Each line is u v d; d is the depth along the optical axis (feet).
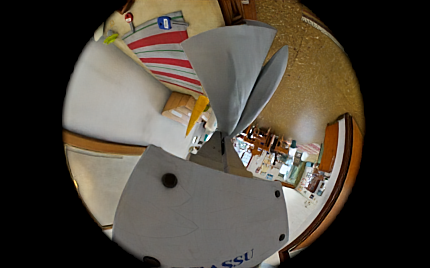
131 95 0.712
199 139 11.840
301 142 6.388
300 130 4.728
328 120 1.830
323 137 3.007
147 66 0.609
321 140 3.434
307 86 1.780
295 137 6.338
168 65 0.534
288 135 6.962
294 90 2.446
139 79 0.720
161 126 1.357
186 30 0.213
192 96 1.114
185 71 0.566
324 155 1.767
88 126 0.237
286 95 3.024
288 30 0.651
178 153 2.092
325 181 4.476
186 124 1.853
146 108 0.986
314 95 1.783
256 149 7.843
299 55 1.099
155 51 0.372
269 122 6.850
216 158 0.237
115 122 0.605
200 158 0.201
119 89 0.534
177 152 2.039
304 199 6.719
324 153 1.810
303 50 0.853
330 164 1.142
